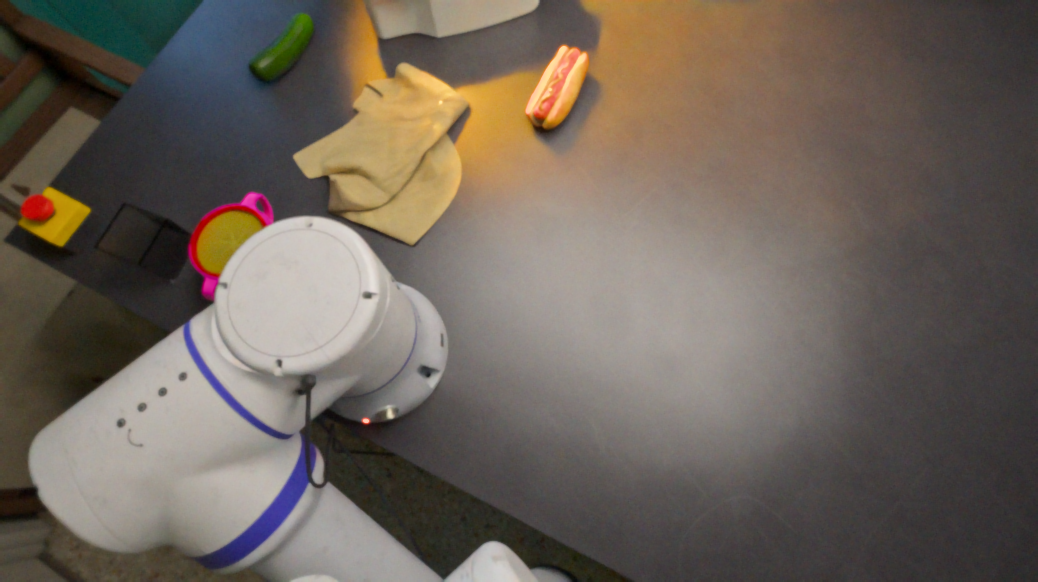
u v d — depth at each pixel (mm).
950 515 682
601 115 891
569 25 953
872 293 780
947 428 717
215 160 885
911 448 710
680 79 909
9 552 1424
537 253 815
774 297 782
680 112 888
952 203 822
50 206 782
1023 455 703
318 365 484
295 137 895
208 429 487
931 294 777
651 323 775
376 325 516
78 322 1372
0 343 1260
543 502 702
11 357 1248
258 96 924
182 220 851
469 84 919
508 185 854
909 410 726
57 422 497
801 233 813
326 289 504
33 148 1437
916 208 821
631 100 899
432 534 1515
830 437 718
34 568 1468
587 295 791
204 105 921
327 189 861
